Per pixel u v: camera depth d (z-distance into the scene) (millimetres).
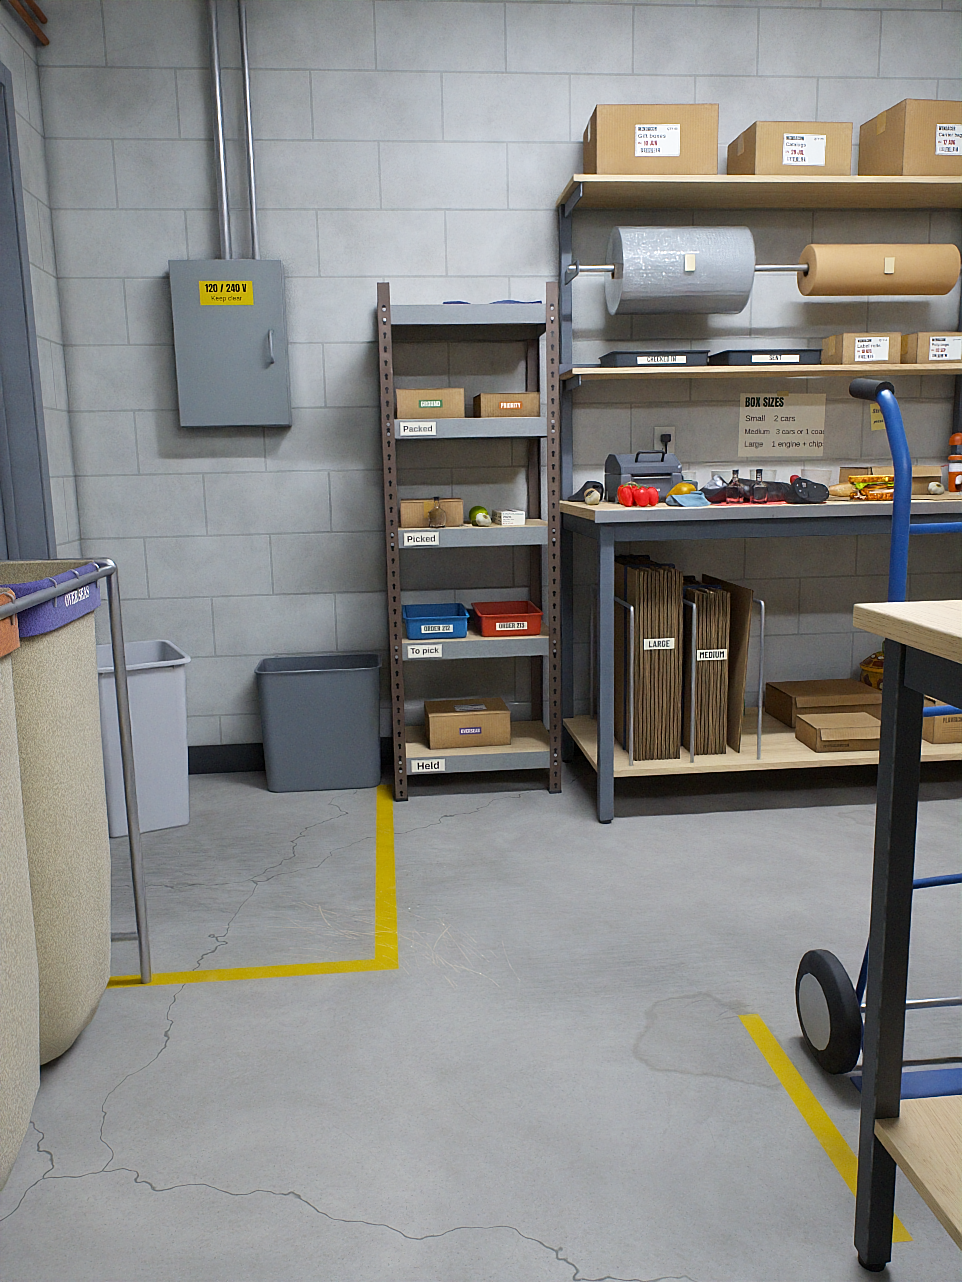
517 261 3235
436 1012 1908
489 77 3131
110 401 3190
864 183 2992
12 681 1413
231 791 3232
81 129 3046
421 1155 1515
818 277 3041
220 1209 1413
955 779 3199
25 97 2886
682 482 3038
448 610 3336
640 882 2473
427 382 3273
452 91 3128
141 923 2014
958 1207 1092
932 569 3552
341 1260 1318
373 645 3407
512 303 2983
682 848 2682
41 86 3015
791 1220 1371
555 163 3194
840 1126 1560
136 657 3131
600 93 3170
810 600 3528
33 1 2864
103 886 1787
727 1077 1689
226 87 3064
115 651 1916
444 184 3173
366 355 3240
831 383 3402
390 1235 1359
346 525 3328
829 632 3556
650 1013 1889
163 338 3172
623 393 3340
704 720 2960
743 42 3185
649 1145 1526
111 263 3119
